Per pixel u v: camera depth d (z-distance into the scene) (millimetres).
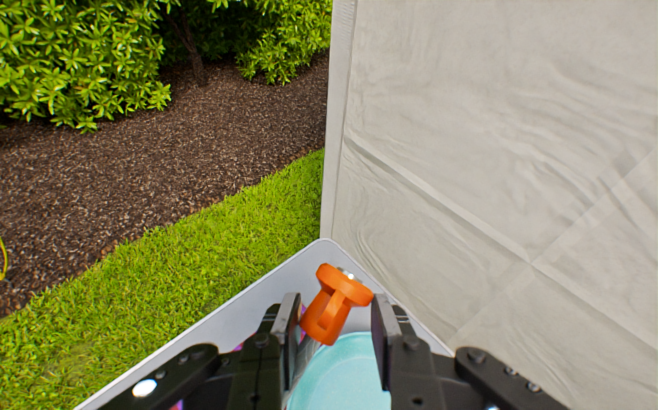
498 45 269
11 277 1088
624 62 216
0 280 1081
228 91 2035
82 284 1070
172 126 1741
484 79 291
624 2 203
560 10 228
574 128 256
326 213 673
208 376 90
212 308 1059
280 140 1711
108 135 1653
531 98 270
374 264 618
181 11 1726
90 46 1473
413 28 321
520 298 383
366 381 295
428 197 418
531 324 390
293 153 1643
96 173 1457
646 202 244
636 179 242
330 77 455
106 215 1294
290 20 1924
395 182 454
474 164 342
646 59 207
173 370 87
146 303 1043
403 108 379
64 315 993
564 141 266
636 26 204
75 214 1288
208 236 1255
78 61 1544
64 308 1015
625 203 255
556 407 73
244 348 97
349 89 436
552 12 232
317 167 1579
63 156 1529
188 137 1688
